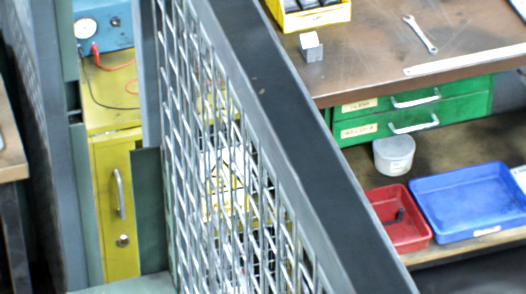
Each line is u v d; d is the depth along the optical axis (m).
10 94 3.838
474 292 4.118
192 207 1.969
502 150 4.268
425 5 3.676
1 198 3.315
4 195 3.312
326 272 1.083
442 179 4.126
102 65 3.441
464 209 4.077
